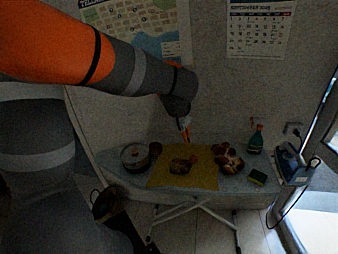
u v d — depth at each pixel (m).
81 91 0.957
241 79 0.755
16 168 0.214
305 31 0.584
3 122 0.212
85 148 1.234
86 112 1.041
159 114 0.946
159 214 1.245
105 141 1.153
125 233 0.602
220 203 1.320
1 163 0.214
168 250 1.078
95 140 1.171
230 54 0.700
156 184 0.701
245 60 0.704
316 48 0.607
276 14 0.570
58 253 0.254
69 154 0.280
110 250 0.420
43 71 0.177
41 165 0.229
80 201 0.344
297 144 0.884
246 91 0.782
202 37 0.688
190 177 0.724
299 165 0.572
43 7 0.159
